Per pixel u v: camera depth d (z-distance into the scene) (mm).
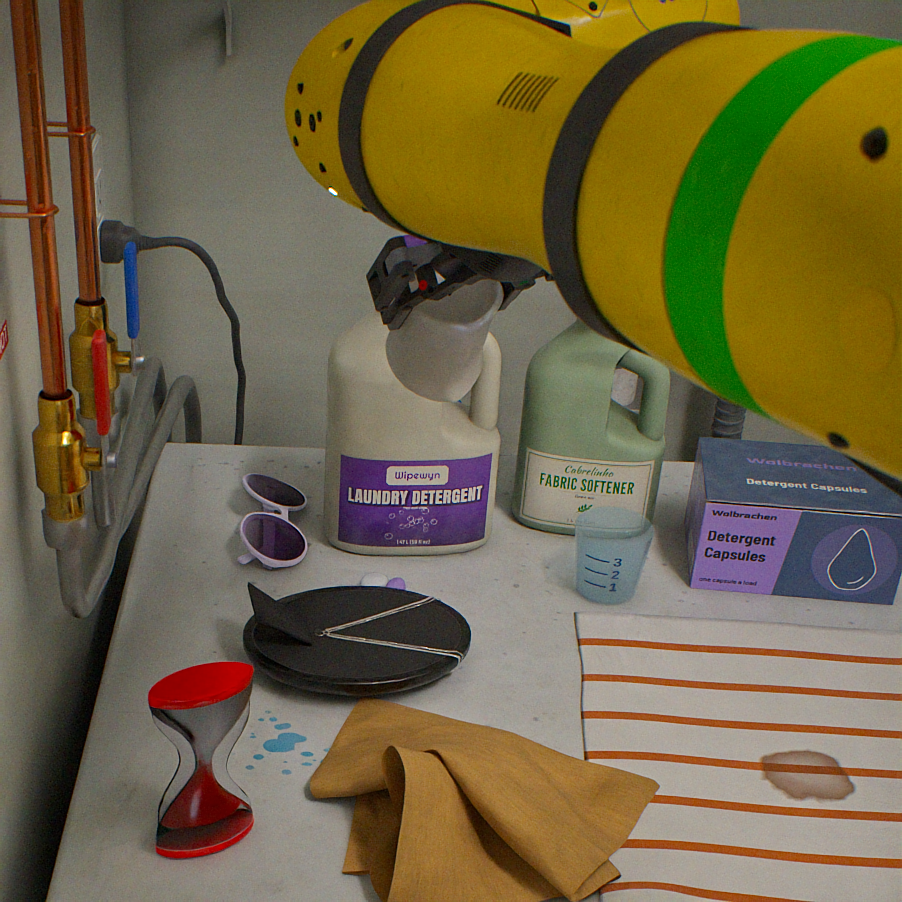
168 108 1546
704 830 1165
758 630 1363
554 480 1453
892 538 1364
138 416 1439
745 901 1107
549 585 1420
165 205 1603
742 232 506
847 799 1194
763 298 501
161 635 1351
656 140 549
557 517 1474
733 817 1177
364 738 1227
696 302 535
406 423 1371
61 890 1111
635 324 584
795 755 1234
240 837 1149
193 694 1059
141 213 1609
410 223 770
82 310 1180
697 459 1453
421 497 1414
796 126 497
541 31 702
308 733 1251
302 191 1588
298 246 1621
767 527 1374
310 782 1186
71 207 1272
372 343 1345
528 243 662
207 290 1654
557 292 1636
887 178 459
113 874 1124
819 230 476
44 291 1019
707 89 539
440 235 757
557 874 1092
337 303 1655
